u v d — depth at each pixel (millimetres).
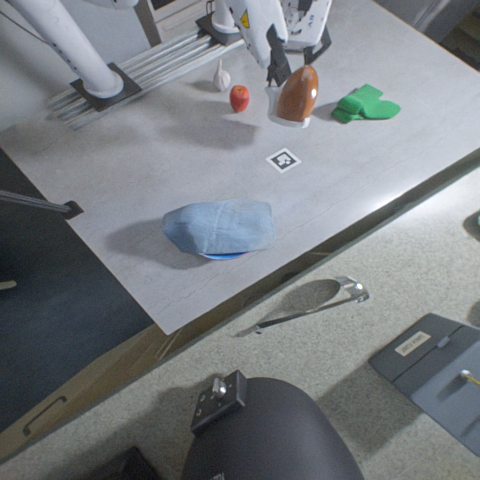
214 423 261
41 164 452
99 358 1031
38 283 1283
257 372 358
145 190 436
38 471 342
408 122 448
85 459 343
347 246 407
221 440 232
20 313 1256
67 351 1214
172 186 436
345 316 370
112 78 428
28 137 464
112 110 467
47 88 1158
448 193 403
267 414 252
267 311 375
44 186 443
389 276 380
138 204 432
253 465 197
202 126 458
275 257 407
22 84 1082
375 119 451
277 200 426
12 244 1328
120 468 299
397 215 414
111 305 1251
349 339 364
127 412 353
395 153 437
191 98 470
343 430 341
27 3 279
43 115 472
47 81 1129
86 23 1014
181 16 1239
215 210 340
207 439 244
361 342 363
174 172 442
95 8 984
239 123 457
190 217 316
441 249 386
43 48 1002
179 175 440
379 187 426
